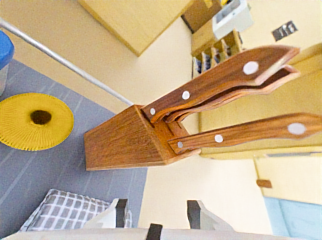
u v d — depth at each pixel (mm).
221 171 2601
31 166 225
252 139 94
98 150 234
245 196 3041
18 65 251
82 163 273
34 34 1068
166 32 2647
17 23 1020
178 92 121
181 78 2550
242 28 2769
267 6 2658
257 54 82
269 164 4039
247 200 3049
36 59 1026
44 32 1119
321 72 1625
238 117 2032
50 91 271
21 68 253
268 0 2713
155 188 1429
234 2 2905
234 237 85
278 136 85
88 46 1355
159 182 1488
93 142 250
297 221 4372
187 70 2840
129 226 233
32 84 256
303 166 3594
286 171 3748
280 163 3893
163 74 2158
